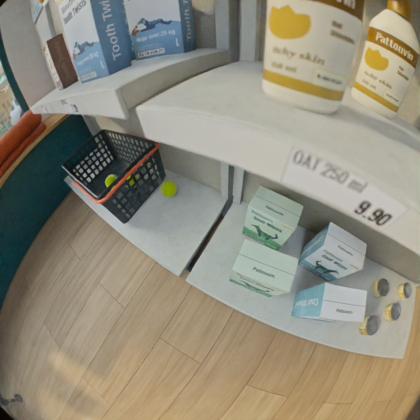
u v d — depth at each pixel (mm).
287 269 318
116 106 134
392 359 270
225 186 571
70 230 730
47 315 458
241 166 121
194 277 478
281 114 105
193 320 518
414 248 71
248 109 108
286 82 100
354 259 311
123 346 447
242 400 334
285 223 377
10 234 510
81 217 776
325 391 299
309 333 359
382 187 68
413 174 73
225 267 492
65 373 308
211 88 138
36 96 579
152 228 573
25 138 484
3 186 424
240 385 373
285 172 104
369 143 90
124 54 178
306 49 72
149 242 544
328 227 365
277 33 74
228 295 445
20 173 516
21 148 480
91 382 322
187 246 533
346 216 402
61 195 838
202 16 196
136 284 591
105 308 526
